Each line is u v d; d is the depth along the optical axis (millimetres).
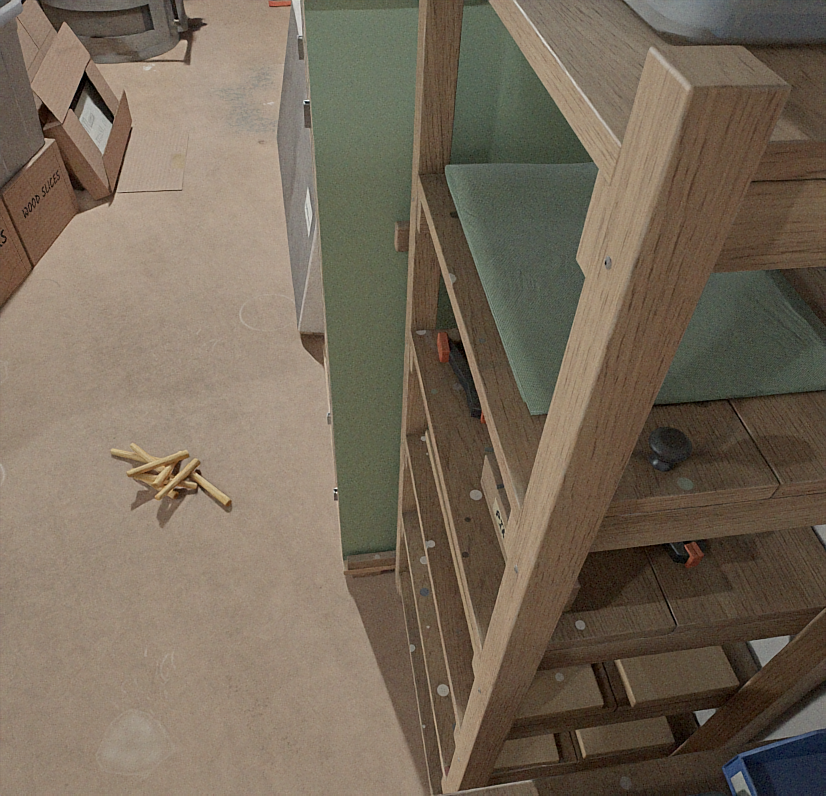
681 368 582
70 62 2568
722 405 561
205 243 2420
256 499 1699
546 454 409
